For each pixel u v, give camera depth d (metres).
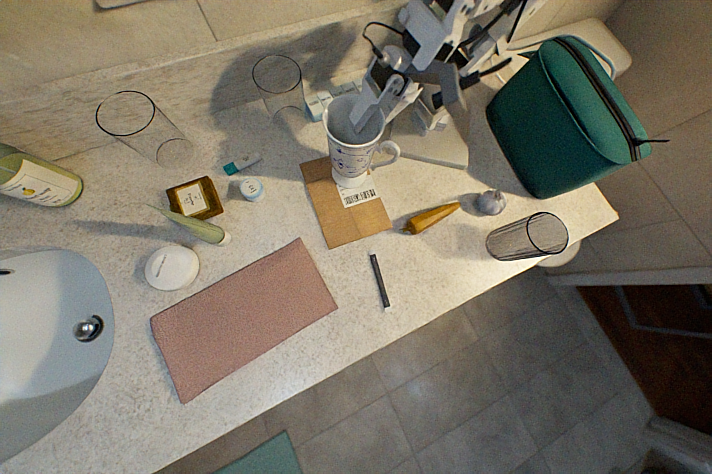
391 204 0.408
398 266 0.382
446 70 0.209
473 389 1.142
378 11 0.381
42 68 0.288
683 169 0.712
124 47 0.303
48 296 0.464
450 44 0.219
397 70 0.238
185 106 0.385
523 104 0.389
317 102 0.414
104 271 0.341
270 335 0.330
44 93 0.294
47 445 0.288
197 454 0.985
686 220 0.749
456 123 0.441
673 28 0.630
